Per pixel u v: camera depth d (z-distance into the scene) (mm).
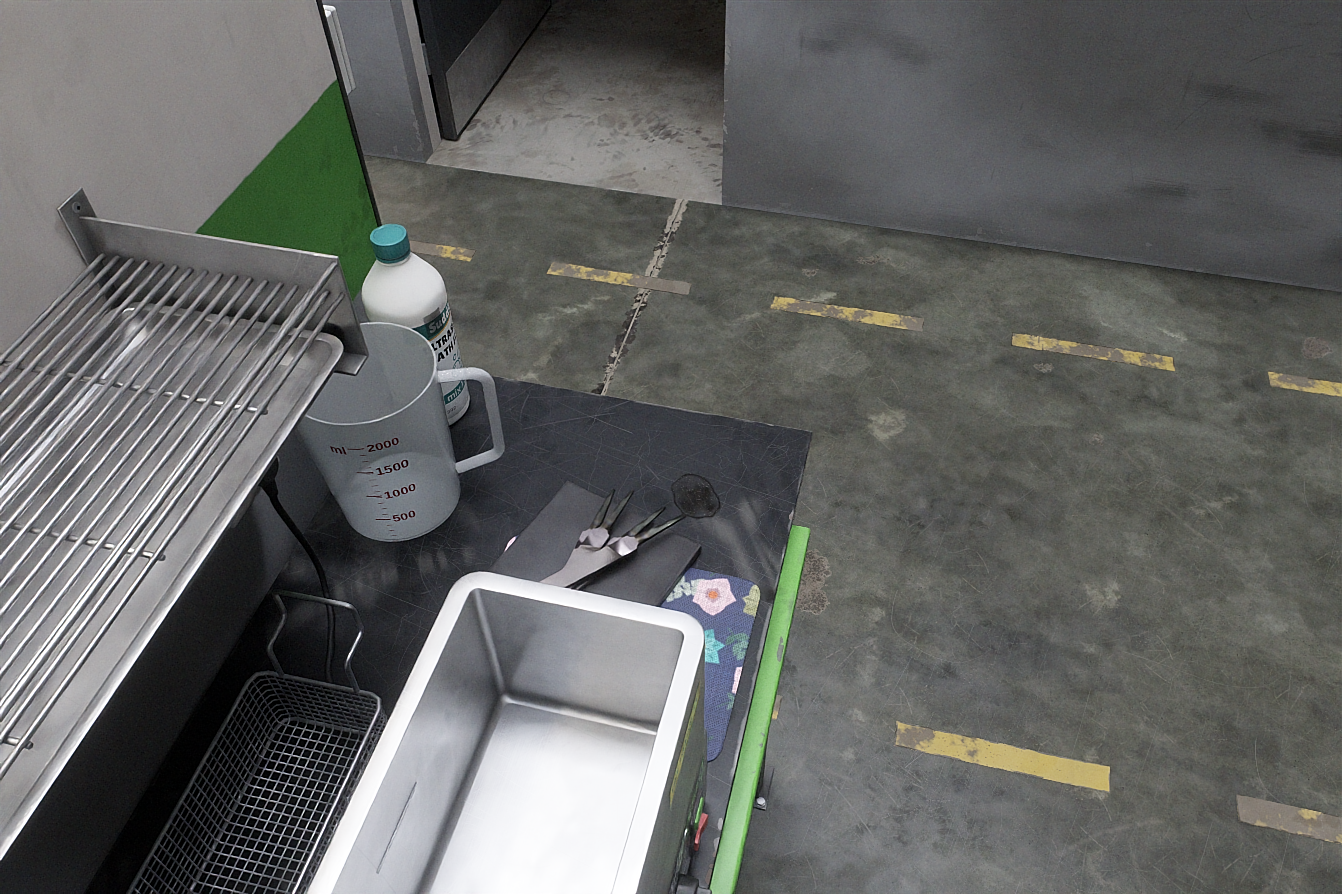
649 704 795
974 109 2604
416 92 3007
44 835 820
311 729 968
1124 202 2689
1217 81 2415
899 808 1818
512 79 3462
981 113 2608
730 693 988
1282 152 2498
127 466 699
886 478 2313
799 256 2834
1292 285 2744
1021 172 2697
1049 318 2663
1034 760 1875
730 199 2972
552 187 3053
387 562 1092
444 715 721
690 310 2690
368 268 1165
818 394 2487
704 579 1074
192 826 908
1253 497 2273
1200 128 2504
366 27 2850
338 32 1045
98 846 886
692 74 3477
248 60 898
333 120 1044
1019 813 1811
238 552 1013
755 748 1006
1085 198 2707
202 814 915
